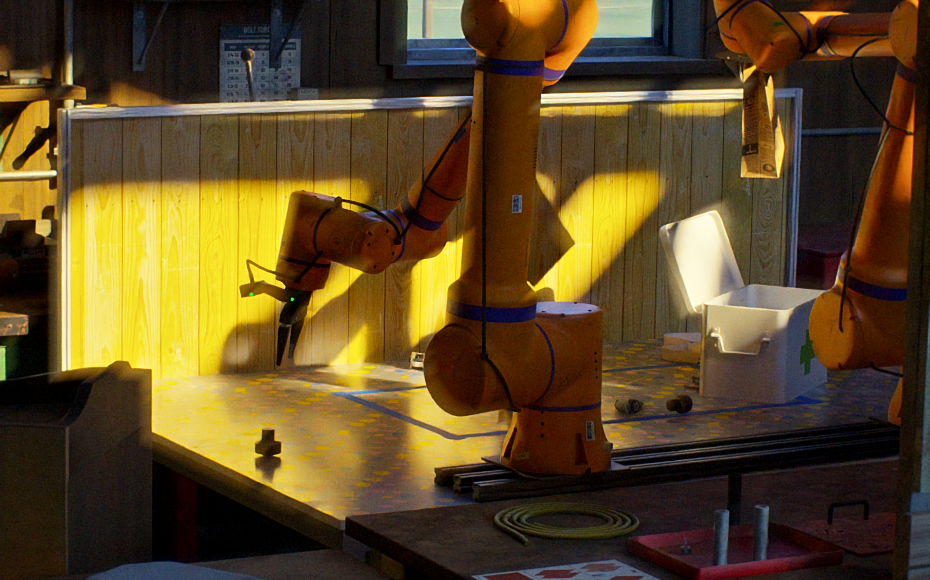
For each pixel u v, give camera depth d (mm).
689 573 3977
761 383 5801
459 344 4774
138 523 4598
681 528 4286
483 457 5048
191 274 5935
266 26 6791
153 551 6602
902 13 5062
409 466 5128
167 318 5921
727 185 6601
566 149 6361
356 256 4992
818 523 4311
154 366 5921
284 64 6828
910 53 5048
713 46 7387
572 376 4908
